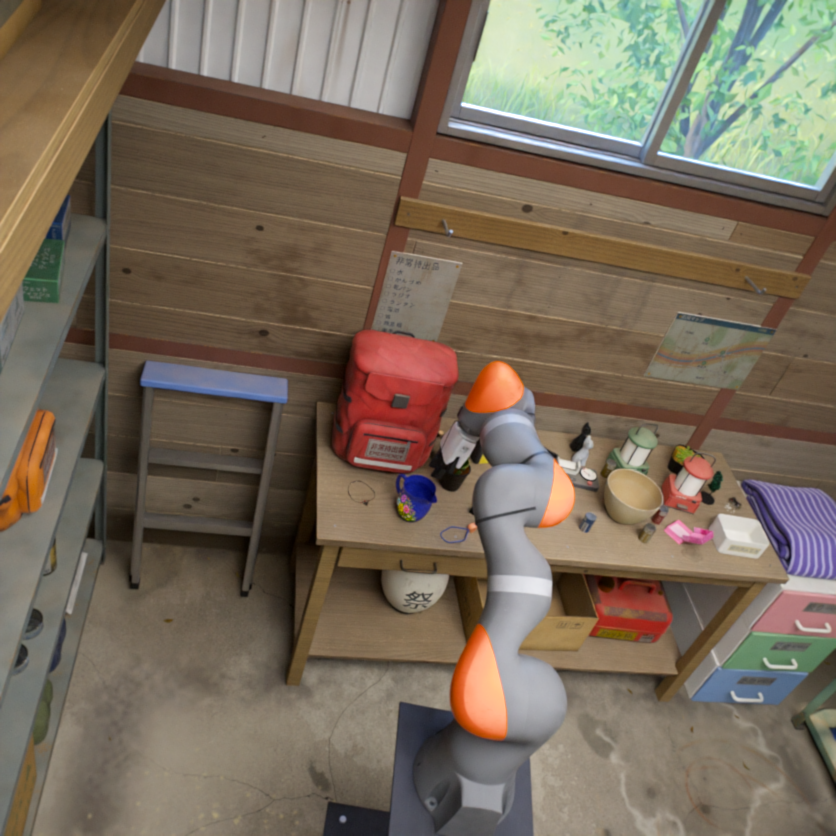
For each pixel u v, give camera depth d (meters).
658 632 2.967
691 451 2.847
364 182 2.169
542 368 2.657
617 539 2.504
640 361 2.679
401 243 2.298
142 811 2.328
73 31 1.117
